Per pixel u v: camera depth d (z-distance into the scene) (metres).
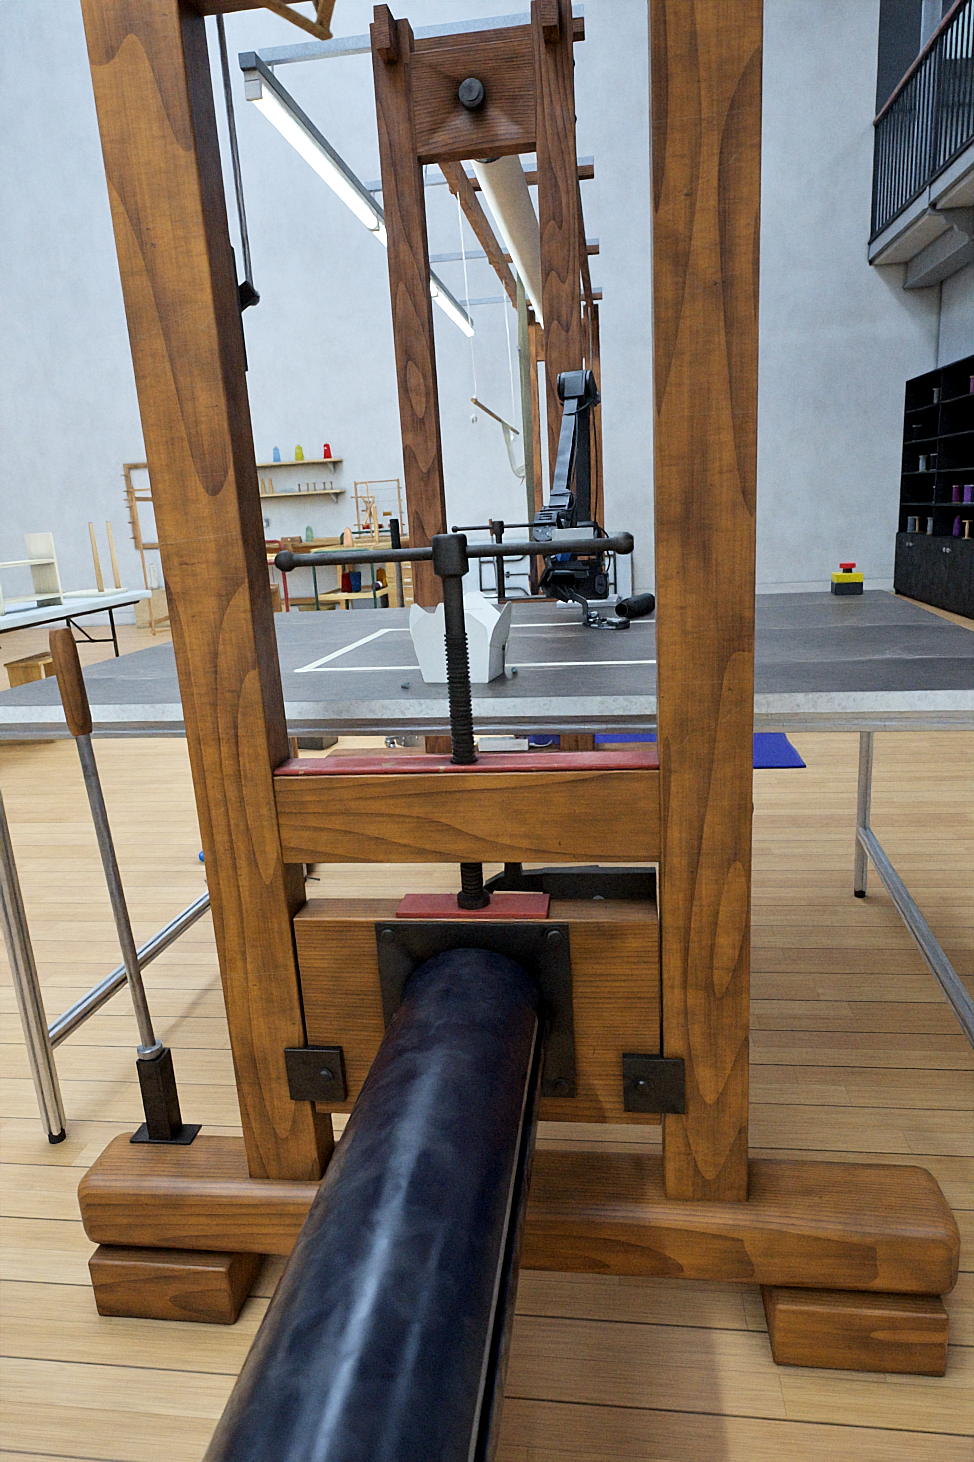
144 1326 1.366
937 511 8.291
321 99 9.306
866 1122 1.707
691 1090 1.210
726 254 0.959
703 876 1.133
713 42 0.913
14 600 4.806
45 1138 1.801
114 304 10.091
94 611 5.396
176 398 1.073
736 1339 1.288
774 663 1.513
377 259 9.614
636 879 1.220
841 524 9.656
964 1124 1.687
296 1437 0.572
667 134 0.938
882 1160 1.610
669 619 1.061
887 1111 1.733
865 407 9.345
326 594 7.559
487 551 1.098
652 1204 1.250
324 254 9.671
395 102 3.054
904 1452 1.126
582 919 1.176
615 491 9.878
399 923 1.206
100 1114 1.864
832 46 8.614
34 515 10.827
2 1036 2.175
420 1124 0.854
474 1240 0.754
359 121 9.309
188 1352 1.319
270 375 10.058
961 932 2.395
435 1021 1.024
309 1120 1.304
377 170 9.400
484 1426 0.653
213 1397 1.249
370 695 1.450
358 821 1.182
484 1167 0.832
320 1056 1.264
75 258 10.024
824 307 9.168
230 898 1.231
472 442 9.949
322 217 9.583
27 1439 1.208
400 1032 1.033
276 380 10.063
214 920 1.243
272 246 9.721
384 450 10.096
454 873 2.977
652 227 0.967
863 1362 1.225
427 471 3.342
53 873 3.187
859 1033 1.983
